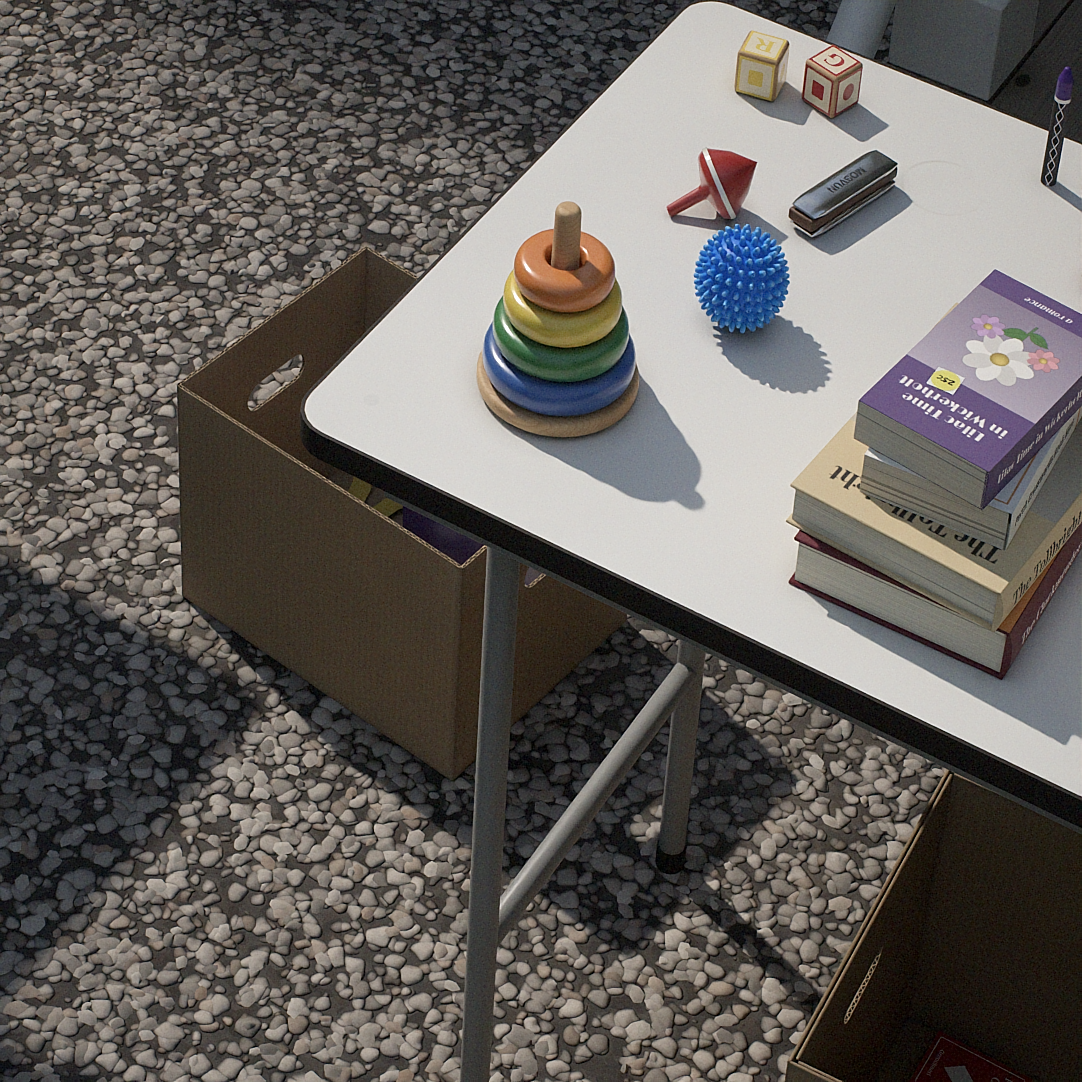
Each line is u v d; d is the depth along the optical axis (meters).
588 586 2.040
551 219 2.295
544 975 2.779
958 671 1.978
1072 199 2.352
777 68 2.402
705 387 2.166
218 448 2.945
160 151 3.635
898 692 1.961
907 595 1.983
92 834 2.867
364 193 3.600
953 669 1.979
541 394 2.099
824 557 2.004
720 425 2.138
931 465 1.955
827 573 2.009
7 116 3.665
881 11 3.663
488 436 2.115
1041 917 2.616
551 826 2.908
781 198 2.331
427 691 2.901
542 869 2.548
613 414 2.120
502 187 3.624
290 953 2.780
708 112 2.406
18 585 3.098
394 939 2.799
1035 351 2.015
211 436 2.944
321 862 2.859
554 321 2.081
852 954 2.434
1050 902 2.602
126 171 3.603
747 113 2.408
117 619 3.072
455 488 2.075
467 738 2.928
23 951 2.763
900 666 1.978
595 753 2.979
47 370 3.338
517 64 3.808
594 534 2.050
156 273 3.470
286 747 2.961
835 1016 2.434
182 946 2.778
